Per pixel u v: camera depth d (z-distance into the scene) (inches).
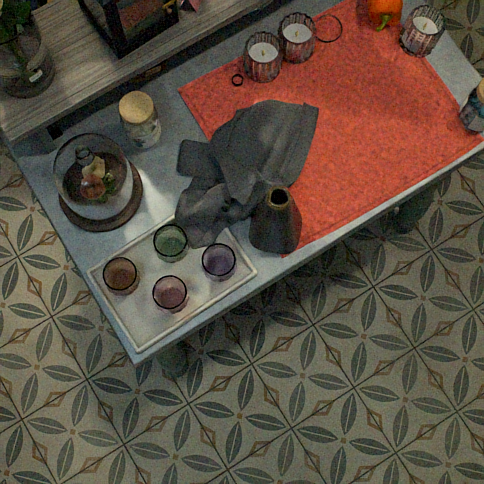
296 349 92.63
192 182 66.63
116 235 65.65
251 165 66.92
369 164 67.07
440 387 91.59
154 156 67.38
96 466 89.27
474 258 95.41
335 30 70.20
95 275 64.48
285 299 94.09
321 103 68.47
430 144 67.54
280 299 94.09
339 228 65.86
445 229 96.30
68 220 65.95
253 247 65.43
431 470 89.28
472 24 103.23
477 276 94.86
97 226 65.18
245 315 93.60
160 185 66.74
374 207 66.13
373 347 92.71
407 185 66.62
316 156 67.23
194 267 64.67
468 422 90.61
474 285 94.59
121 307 63.83
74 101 61.77
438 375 91.93
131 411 90.80
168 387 91.49
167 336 63.58
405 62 69.44
